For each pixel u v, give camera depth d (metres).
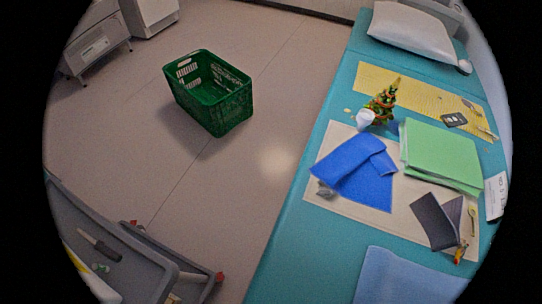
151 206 1.075
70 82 1.641
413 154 0.492
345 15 2.371
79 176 1.132
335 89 0.673
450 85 0.769
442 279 0.345
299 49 2.069
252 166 1.259
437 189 0.480
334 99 0.644
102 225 0.418
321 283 0.358
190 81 1.543
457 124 0.610
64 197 0.461
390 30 0.809
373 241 0.405
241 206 1.113
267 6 2.700
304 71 1.852
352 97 0.656
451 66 0.848
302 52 2.039
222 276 0.801
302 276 0.363
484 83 0.841
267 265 0.371
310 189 0.463
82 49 1.418
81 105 1.475
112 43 1.672
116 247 0.414
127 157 1.237
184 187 1.153
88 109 1.453
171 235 1.000
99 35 1.517
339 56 2.045
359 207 0.445
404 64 0.806
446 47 0.771
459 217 0.358
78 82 1.640
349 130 0.572
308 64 1.921
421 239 0.408
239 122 1.442
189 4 2.665
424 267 0.364
